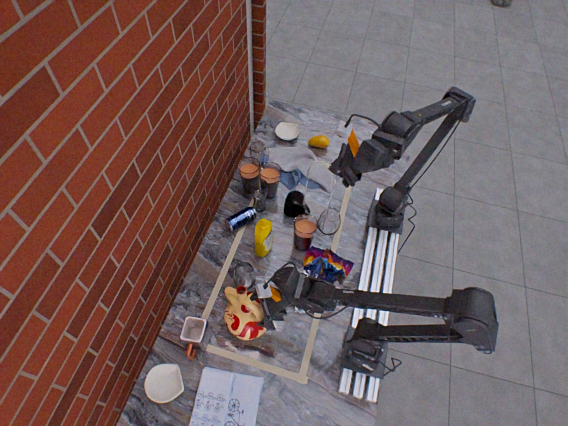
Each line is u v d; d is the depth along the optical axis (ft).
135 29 2.877
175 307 4.259
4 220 2.121
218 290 4.398
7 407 2.491
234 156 6.491
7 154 2.033
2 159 2.009
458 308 2.417
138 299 4.142
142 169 3.535
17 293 2.353
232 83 5.432
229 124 5.777
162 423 3.595
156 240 4.231
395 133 2.902
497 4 13.968
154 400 3.614
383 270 4.637
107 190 3.061
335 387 3.852
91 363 3.467
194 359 3.949
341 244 4.822
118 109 2.932
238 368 3.918
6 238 2.166
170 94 3.701
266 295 3.251
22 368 2.556
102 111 2.746
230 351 4.012
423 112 3.196
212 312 4.246
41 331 2.667
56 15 2.113
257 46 6.516
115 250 3.414
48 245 2.533
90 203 2.881
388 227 4.857
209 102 4.755
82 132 2.591
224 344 4.051
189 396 3.744
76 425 3.453
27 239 2.331
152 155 3.657
